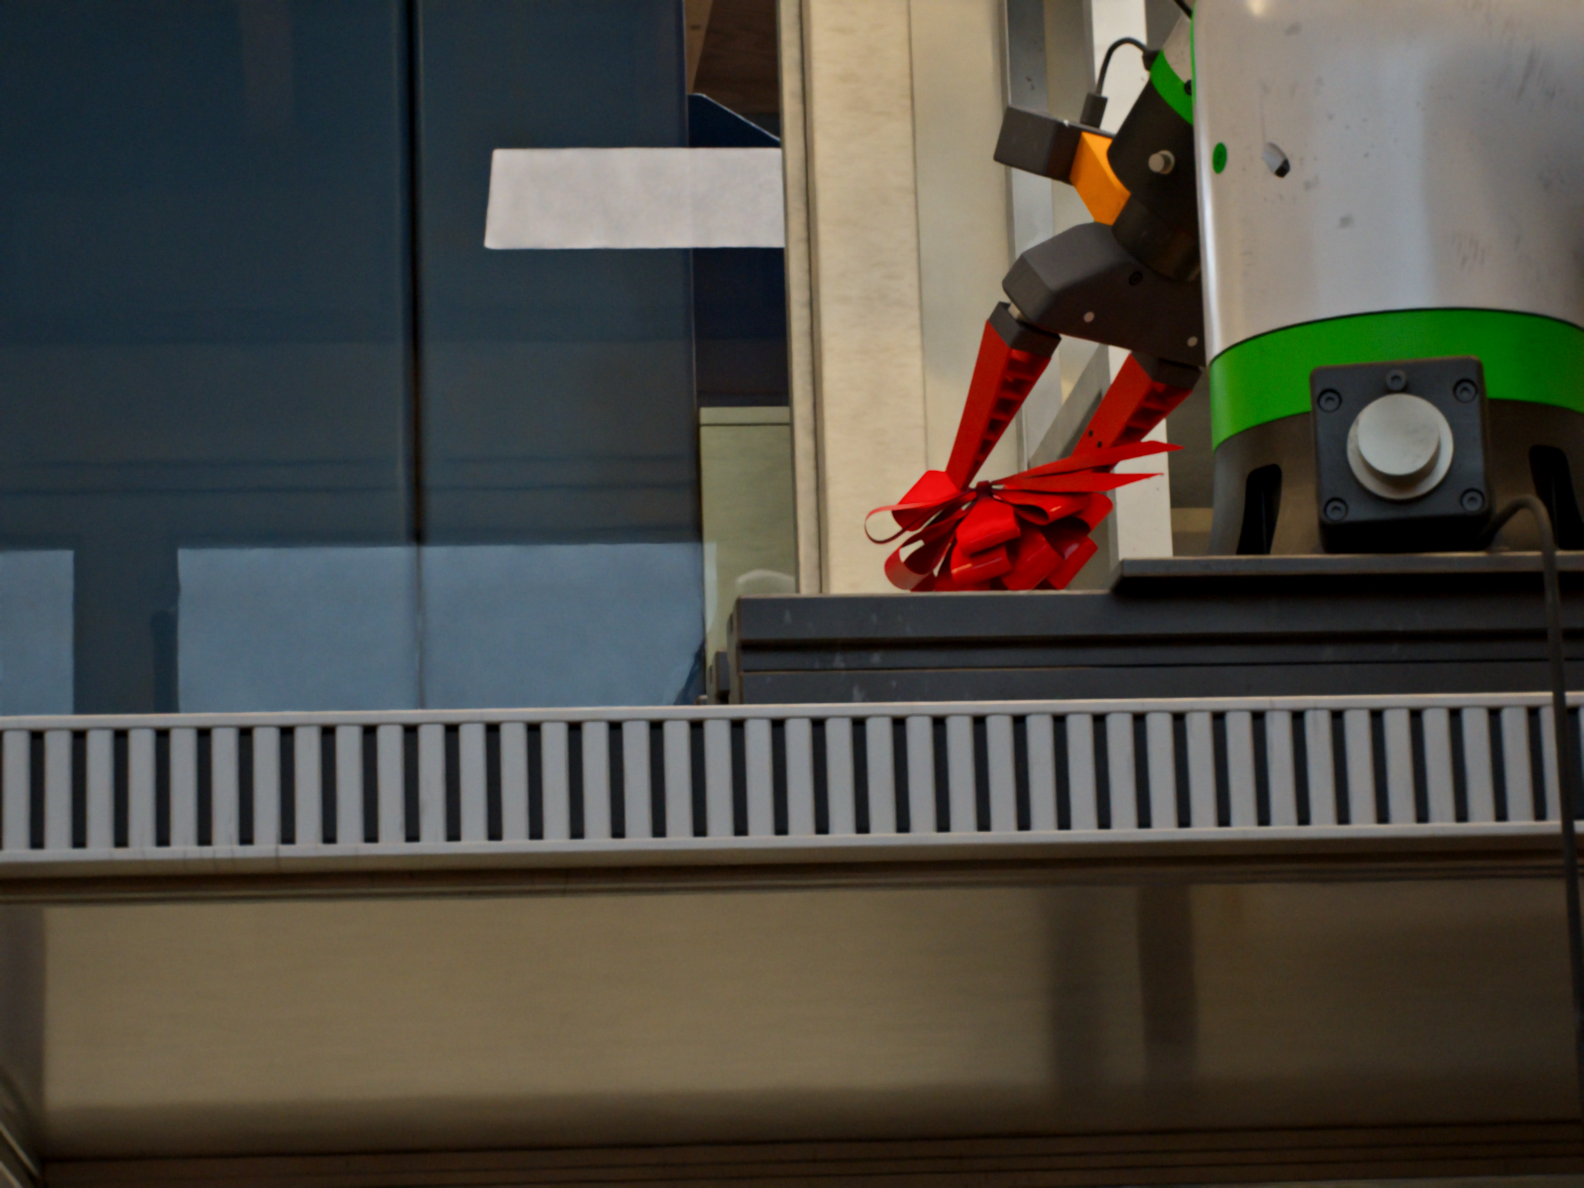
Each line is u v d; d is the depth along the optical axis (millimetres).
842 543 3246
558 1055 2179
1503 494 1520
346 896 1436
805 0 3353
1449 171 1544
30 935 1719
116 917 1680
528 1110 2433
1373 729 1421
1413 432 1460
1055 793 1405
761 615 1450
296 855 1376
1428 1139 2701
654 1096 2384
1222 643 1470
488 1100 2375
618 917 1726
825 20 3328
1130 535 2844
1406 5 1559
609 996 1962
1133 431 2516
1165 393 2512
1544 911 1799
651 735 1399
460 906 1683
